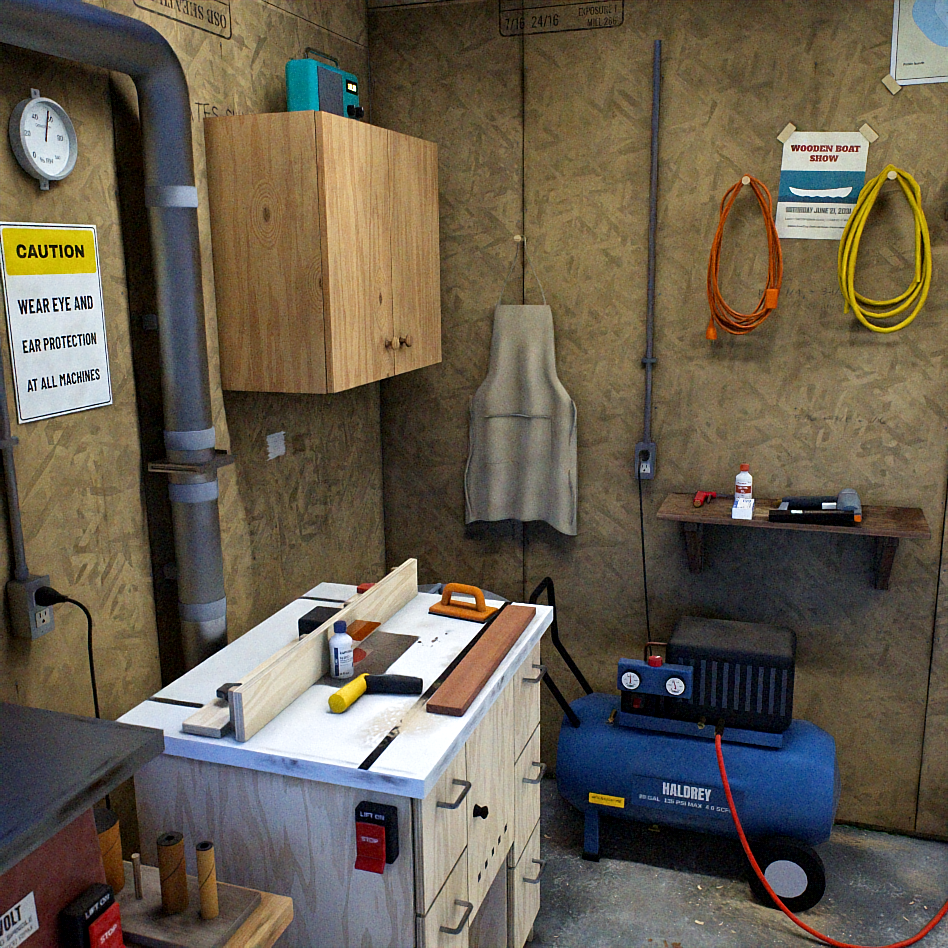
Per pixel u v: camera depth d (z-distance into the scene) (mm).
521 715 2222
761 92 2658
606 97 2792
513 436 3036
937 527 2745
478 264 3017
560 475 2992
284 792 1723
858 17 2547
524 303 2995
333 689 1923
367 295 2391
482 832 1987
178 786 1800
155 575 2150
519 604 2377
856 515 2540
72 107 1831
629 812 2774
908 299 2575
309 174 2160
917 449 2719
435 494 3228
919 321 2650
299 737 1732
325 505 2897
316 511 2846
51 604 1743
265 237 2227
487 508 3091
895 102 2560
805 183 2669
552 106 2846
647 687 2668
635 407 2951
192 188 1969
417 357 2717
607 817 3077
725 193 2692
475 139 2939
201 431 2057
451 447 3174
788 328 2762
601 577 3100
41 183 1765
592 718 2823
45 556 1833
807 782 2587
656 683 2657
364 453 3132
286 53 2540
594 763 2762
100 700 2003
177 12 2107
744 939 2523
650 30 2716
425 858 1677
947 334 2634
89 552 1946
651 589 3055
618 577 3082
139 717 1816
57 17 1603
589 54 2782
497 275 3005
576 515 3049
